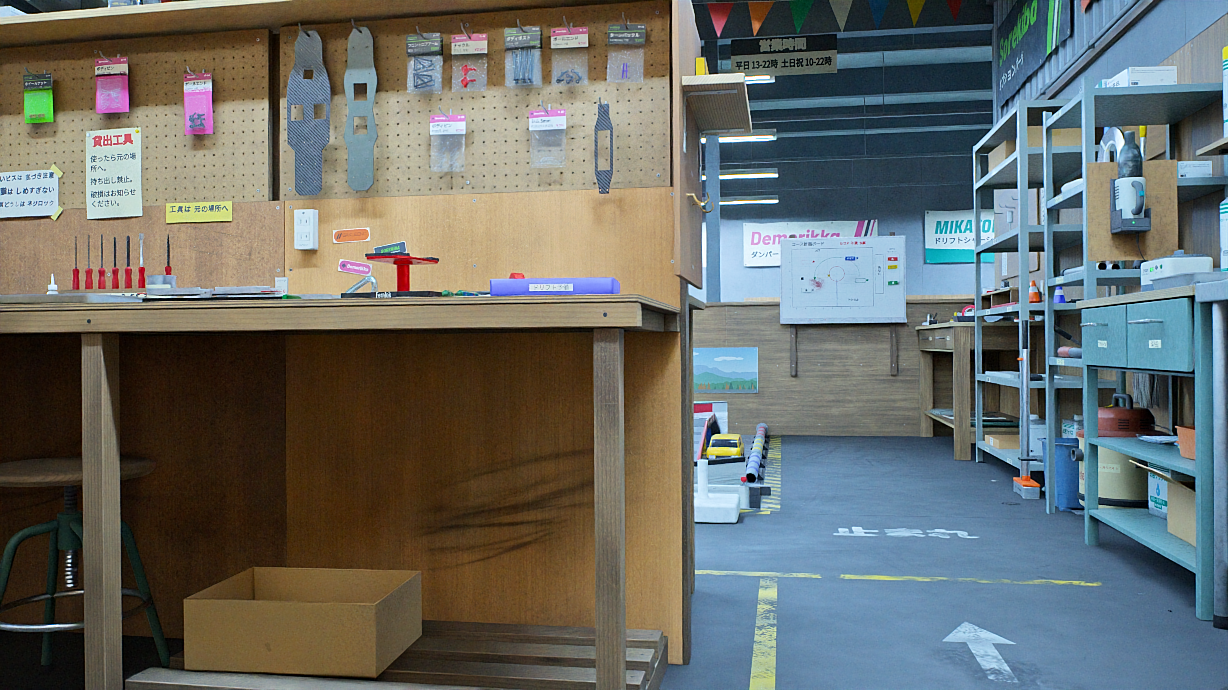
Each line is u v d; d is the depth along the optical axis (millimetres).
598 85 2104
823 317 7153
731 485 4086
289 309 1559
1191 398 3672
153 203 2287
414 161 2176
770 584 2756
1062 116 3649
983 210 16503
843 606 2520
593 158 2106
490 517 2144
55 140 2332
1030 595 2607
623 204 2094
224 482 2254
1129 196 3221
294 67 2189
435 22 2168
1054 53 5451
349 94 2166
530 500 2129
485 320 1503
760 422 7285
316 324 1551
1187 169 3318
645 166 2086
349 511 2201
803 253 7178
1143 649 2136
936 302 7051
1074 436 4555
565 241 2116
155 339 2285
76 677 2002
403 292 1636
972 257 16530
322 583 1979
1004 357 6801
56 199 2327
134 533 2294
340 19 2217
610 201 2099
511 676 1711
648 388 2085
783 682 1957
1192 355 2391
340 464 2205
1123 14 4224
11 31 2268
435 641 1917
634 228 2090
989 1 6923
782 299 7203
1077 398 5112
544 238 2124
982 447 5369
